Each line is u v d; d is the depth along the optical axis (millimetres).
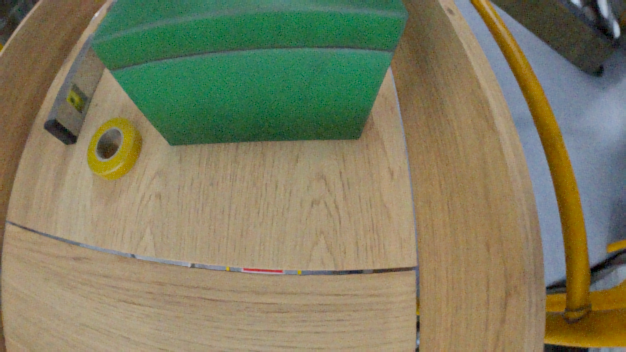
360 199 238
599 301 162
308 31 134
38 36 227
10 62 182
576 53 1135
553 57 1147
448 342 145
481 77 134
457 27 153
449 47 163
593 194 774
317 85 180
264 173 244
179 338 182
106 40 114
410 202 238
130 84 156
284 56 152
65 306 175
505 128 120
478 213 137
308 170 246
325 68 164
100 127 236
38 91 260
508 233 108
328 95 191
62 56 301
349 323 196
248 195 235
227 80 168
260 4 119
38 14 208
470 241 142
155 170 240
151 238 215
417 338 924
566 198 195
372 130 266
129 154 228
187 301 196
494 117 123
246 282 206
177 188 234
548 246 685
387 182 245
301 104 201
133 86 159
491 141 126
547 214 733
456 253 157
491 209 125
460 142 160
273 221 227
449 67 167
